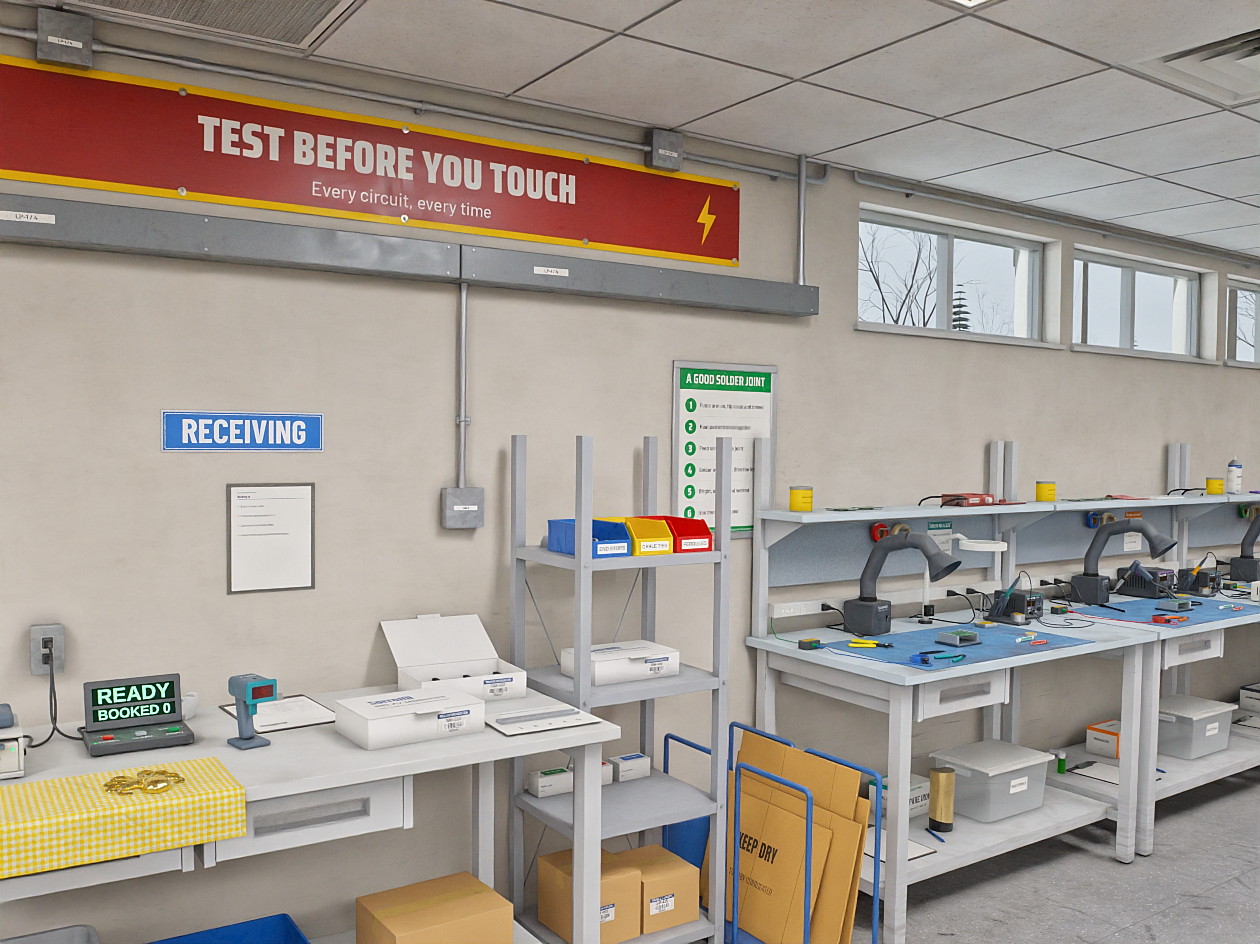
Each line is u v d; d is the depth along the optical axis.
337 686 3.050
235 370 2.862
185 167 2.766
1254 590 4.829
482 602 3.297
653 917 3.177
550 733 2.583
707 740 3.809
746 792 3.588
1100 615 4.405
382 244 2.970
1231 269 5.714
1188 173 4.008
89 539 2.676
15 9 2.535
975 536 4.516
